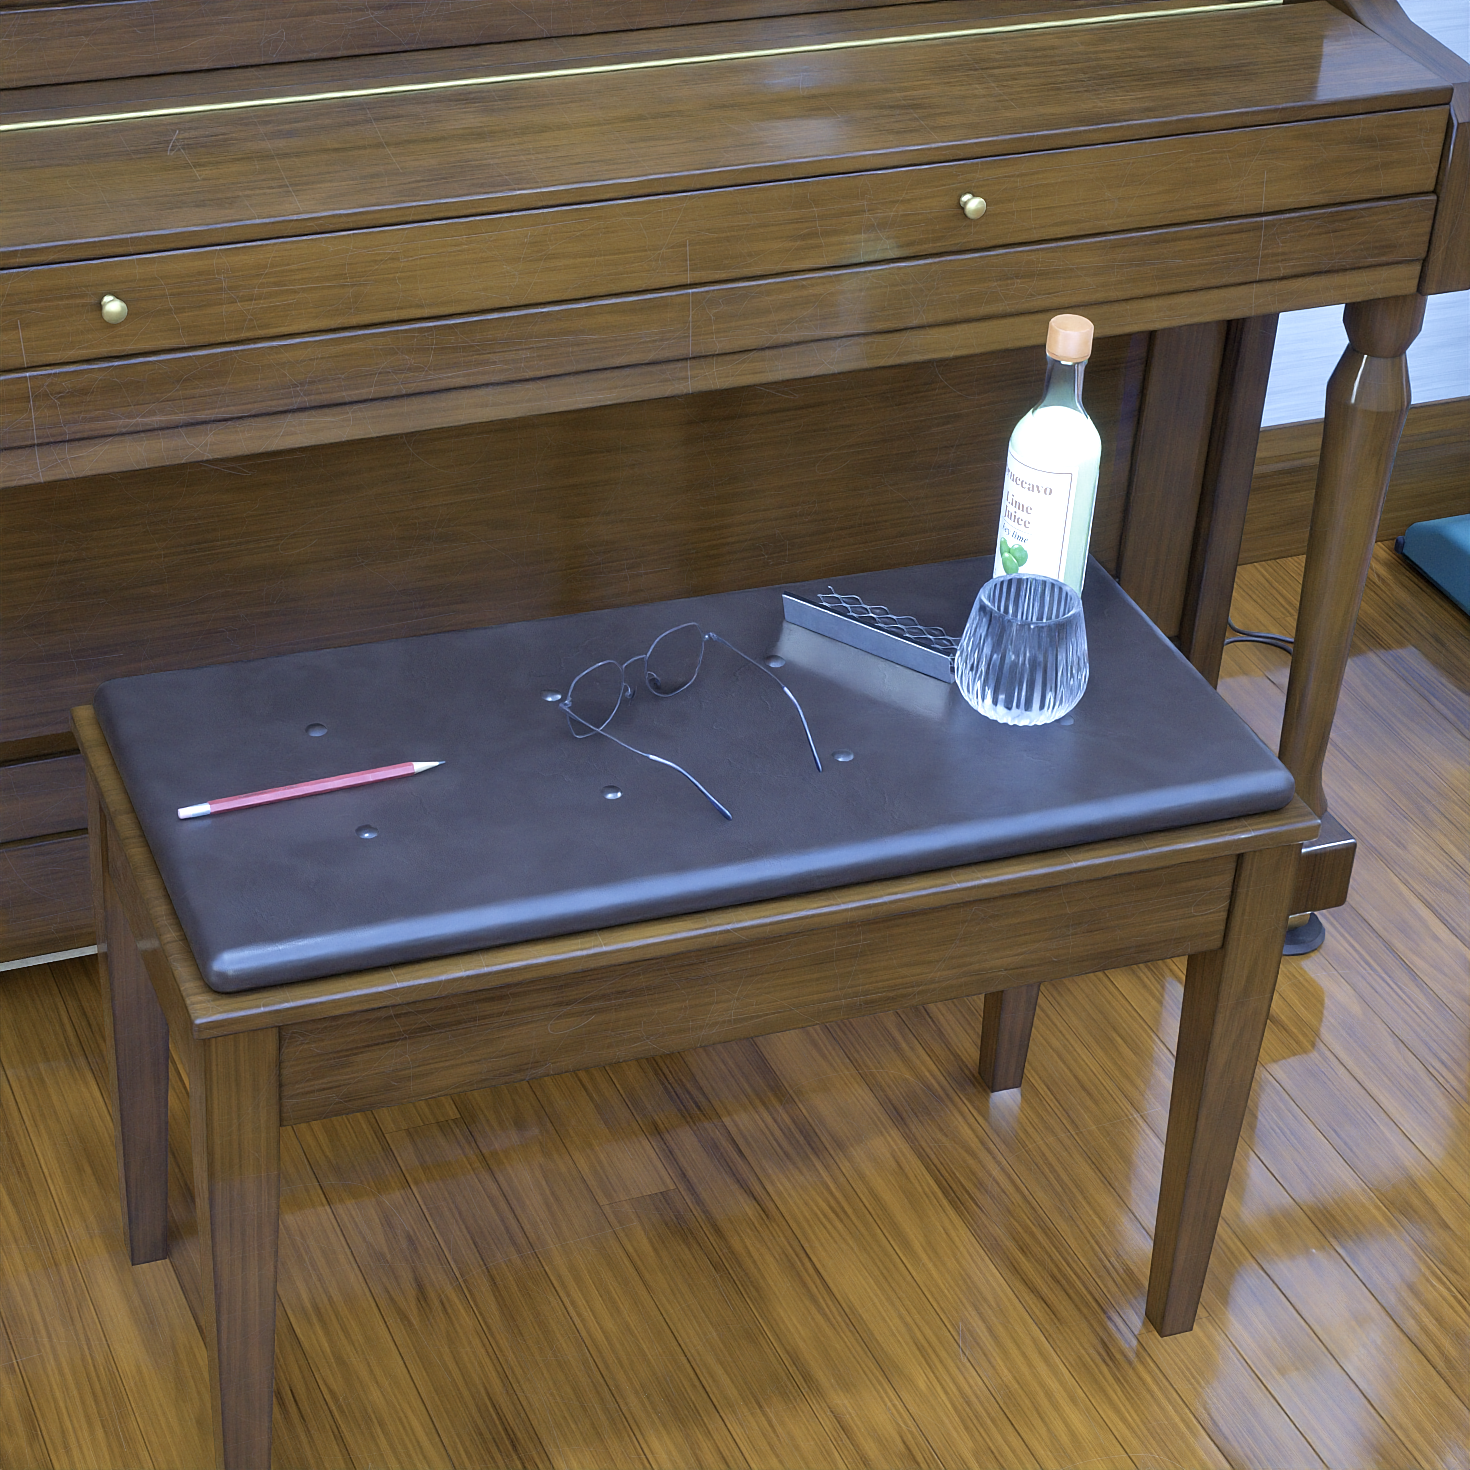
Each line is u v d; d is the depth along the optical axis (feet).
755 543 8.858
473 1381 7.709
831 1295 8.031
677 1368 7.787
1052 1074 8.807
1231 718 7.301
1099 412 9.090
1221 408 9.217
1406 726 10.390
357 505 8.301
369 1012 6.530
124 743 6.965
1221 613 9.567
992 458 9.026
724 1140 8.495
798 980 6.902
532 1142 8.441
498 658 7.322
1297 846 7.209
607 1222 8.203
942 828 6.873
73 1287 7.891
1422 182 8.011
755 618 7.535
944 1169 8.452
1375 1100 8.800
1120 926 7.161
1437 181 8.042
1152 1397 7.804
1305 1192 8.465
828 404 8.713
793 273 7.438
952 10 8.086
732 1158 8.437
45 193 6.880
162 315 6.866
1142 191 7.694
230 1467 7.067
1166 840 7.059
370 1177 8.289
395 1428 7.567
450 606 8.574
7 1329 7.758
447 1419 7.601
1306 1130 8.676
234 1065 6.460
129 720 7.022
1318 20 8.208
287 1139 8.392
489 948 6.588
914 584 7.710
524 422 8.368
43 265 6.707
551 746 7.037
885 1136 8.548
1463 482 11.396
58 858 8.475
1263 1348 7.969
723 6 7.900
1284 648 10.728
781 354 7.532
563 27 7.762
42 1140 8.330
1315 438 11.060
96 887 7.404
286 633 8.418
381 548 8.396
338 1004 6.440
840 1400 7.732
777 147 7.325
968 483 9.039
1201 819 7.083
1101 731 7.223
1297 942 9.347
